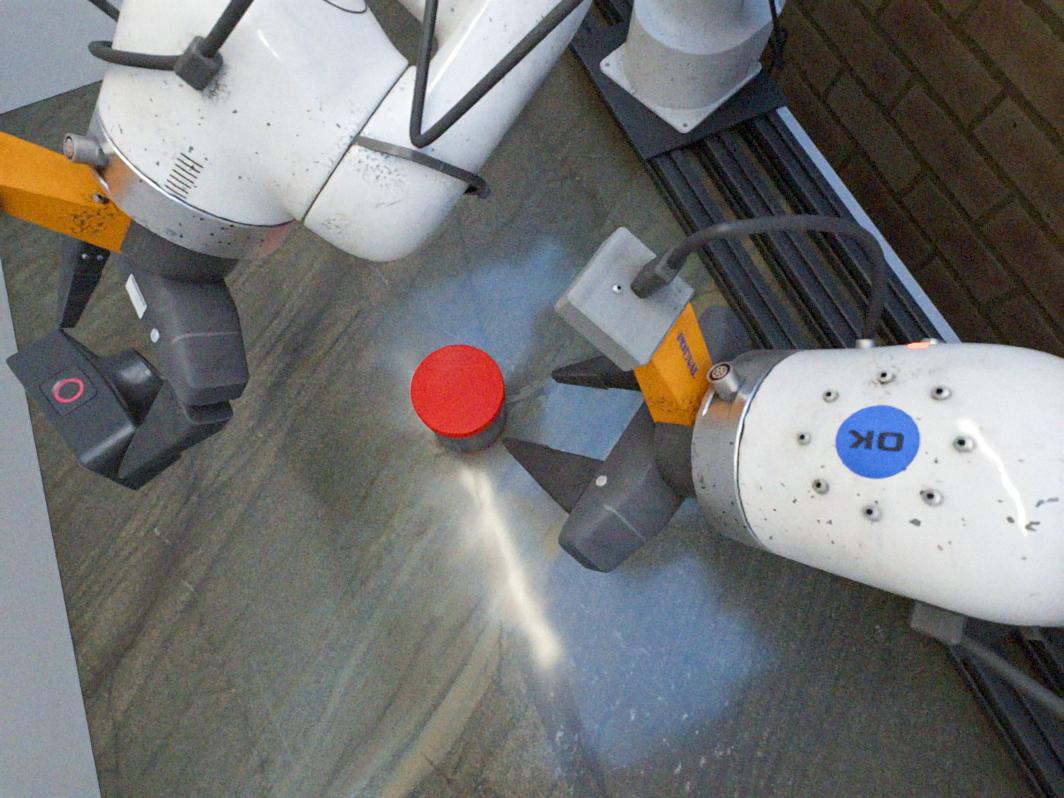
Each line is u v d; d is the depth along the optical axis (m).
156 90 0.174
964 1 0.707
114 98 0.183
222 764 0.447
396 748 0.448
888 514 0.143
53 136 0.635
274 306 0.567
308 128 0.180
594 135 0.625
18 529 0.470
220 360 0.243
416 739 0.450
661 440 0.228
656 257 0.180
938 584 0.138
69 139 0.190
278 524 0.502
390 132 0.187
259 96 0.173
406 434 0.525
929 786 0.435
